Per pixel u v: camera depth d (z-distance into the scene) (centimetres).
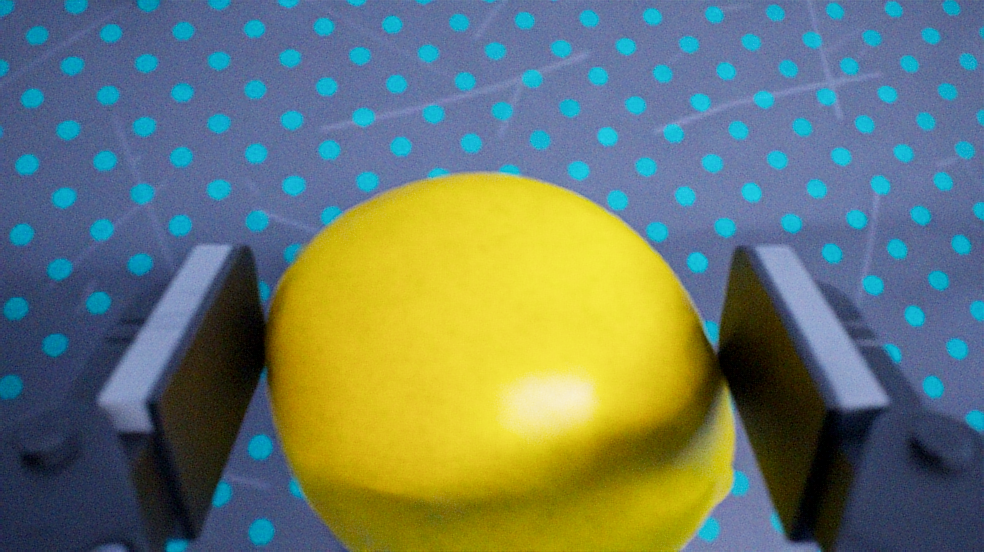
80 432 7.9
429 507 10.1
